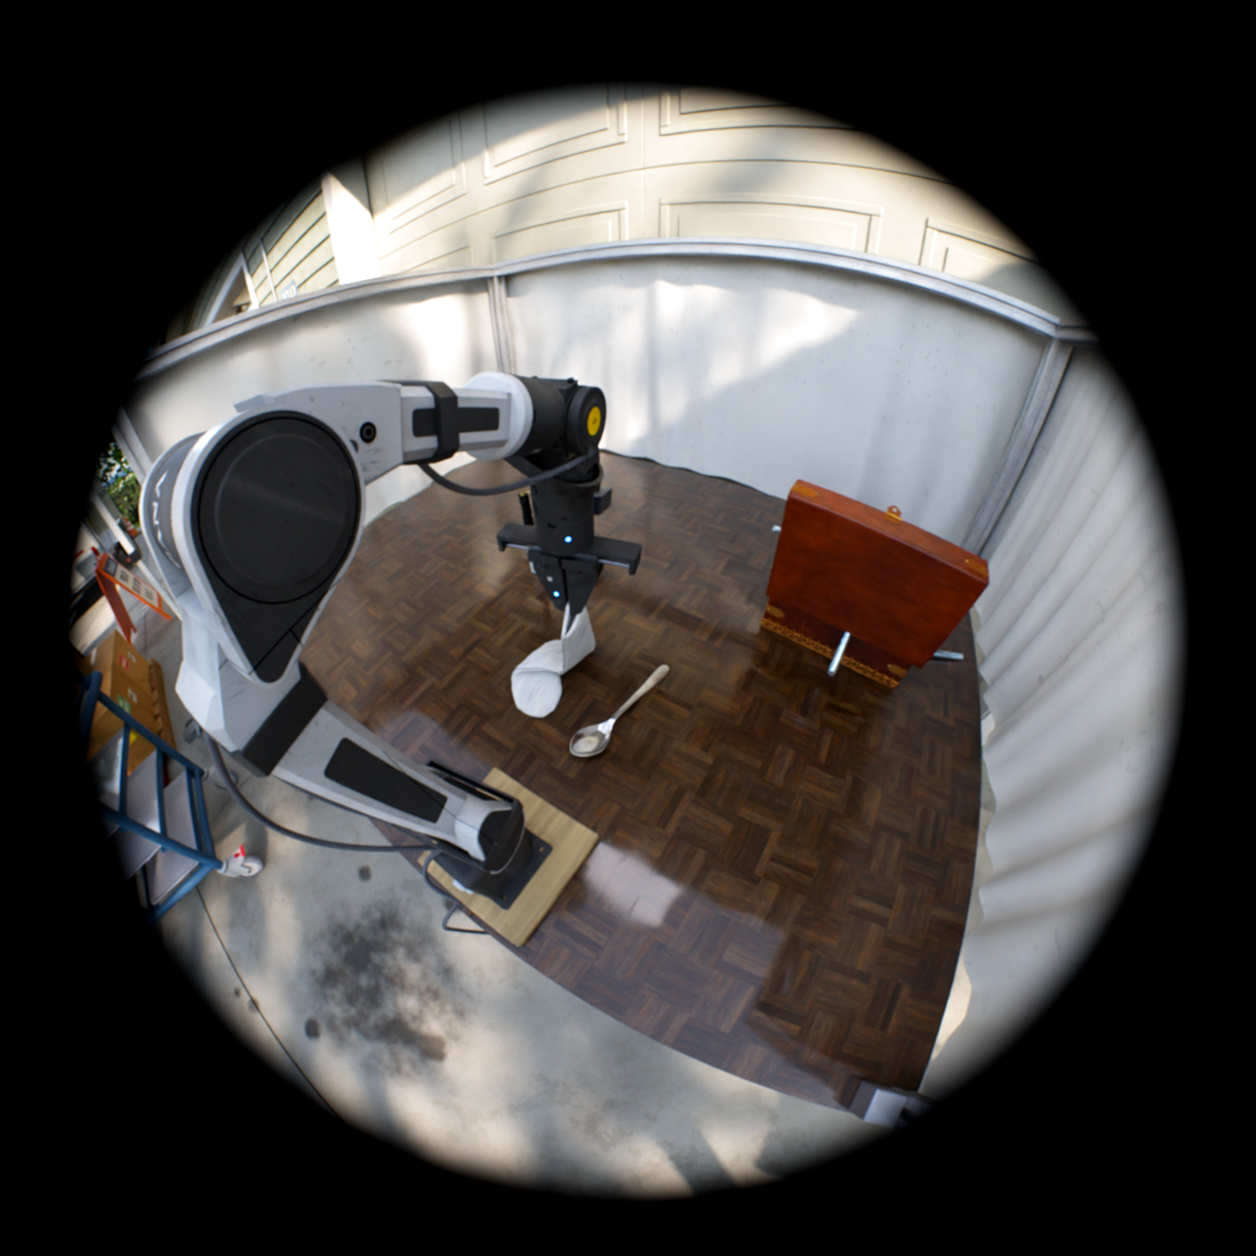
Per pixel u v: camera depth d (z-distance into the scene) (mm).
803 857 389
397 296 664
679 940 336
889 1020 243
